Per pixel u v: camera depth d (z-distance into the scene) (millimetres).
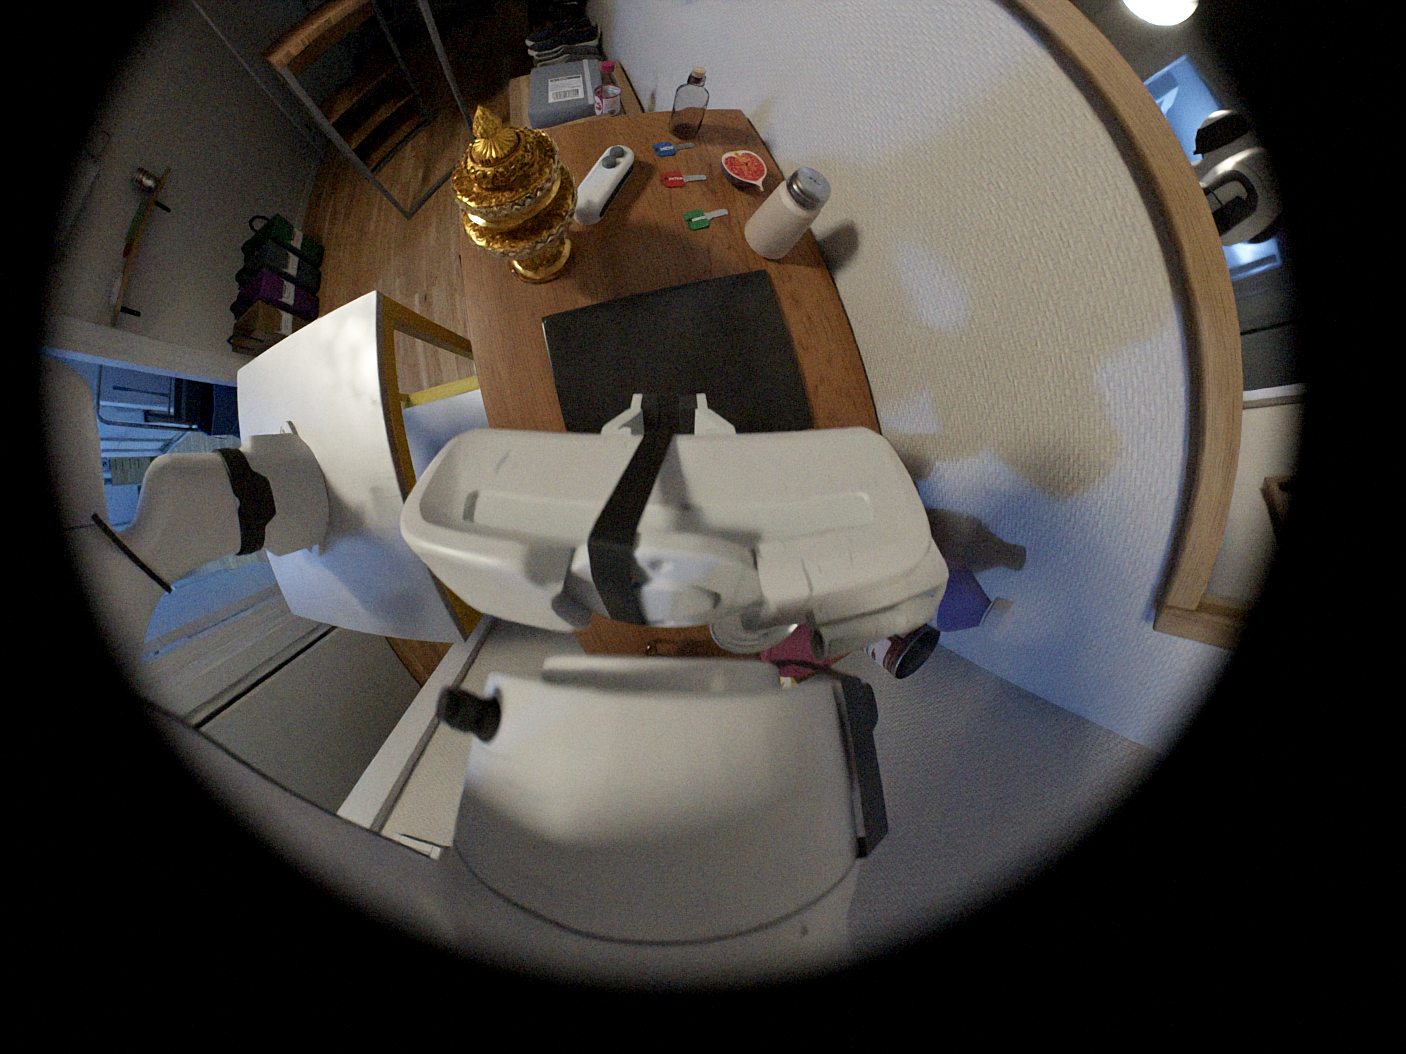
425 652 764
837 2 149
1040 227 106
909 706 154
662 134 342
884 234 262
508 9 1392
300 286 796
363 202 1019
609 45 869
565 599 83
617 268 306
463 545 68
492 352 276
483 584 71
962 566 160
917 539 74
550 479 107
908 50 129
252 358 588
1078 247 80
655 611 83
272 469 149
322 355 244
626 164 298
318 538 195
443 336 443
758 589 80
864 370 352
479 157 144
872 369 337
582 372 277
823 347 328
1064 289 100
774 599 69
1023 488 149
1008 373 164
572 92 669
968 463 215
